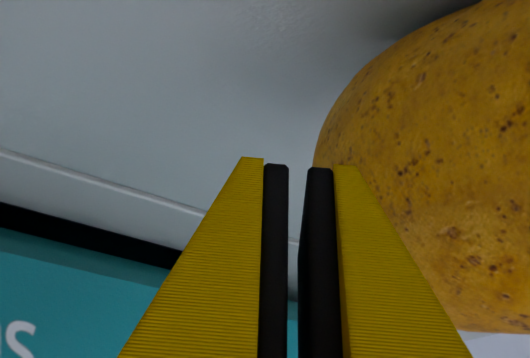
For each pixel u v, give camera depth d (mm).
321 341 77
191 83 281
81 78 276
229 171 335
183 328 73
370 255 83
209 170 333
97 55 266
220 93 287
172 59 269
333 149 241
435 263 225
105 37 258
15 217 359
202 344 71
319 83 285
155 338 71
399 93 227
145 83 280
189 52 267
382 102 230
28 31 254
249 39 262
